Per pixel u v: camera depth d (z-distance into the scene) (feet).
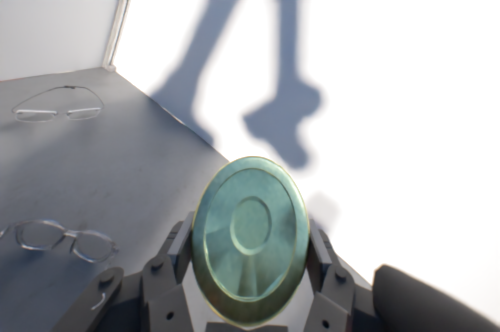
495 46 1.165
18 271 0.961
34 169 1.274
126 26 2.188
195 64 1.919
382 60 1.353
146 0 2.048
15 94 1.633
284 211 0.432
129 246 1.146
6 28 1.556
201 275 0.378
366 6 1.352
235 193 0.446
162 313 0.256
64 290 0.962
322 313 0.268
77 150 1.447
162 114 2.042
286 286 0.375
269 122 1.702
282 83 1.622
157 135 1.804
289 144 1.657
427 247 1.392
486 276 1.305
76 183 1.288
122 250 1.124
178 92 2.032
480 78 1.199
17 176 1.220
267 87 1.674
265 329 0.268
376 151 1.429
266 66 1.656
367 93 1.407
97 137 1.578
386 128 1.391
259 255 0.396
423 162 1.340
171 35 1.985
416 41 1.279
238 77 1.764
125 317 0.300
